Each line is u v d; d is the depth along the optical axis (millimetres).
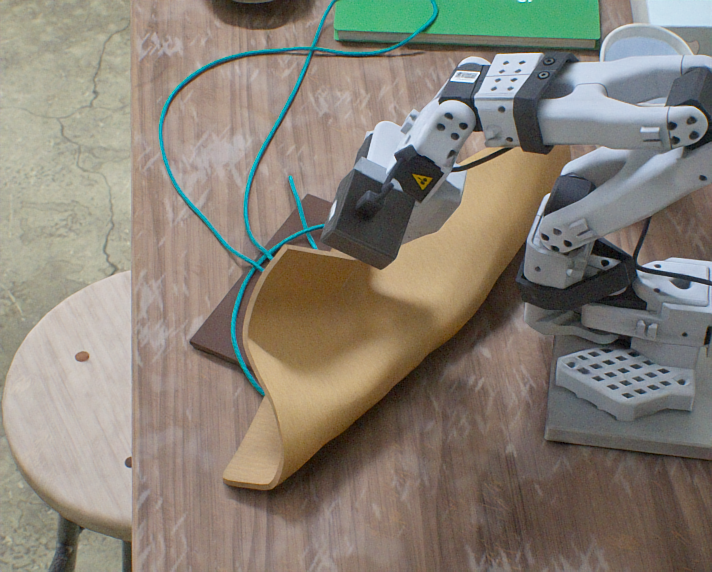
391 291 1150
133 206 1244
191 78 1337
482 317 1170
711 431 1084
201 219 1233
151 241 1217
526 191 1177
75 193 2300
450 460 1086
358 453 1089
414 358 1114
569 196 1041
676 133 949
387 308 1140
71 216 2270
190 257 1207
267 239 1220
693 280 1054
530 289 1075
